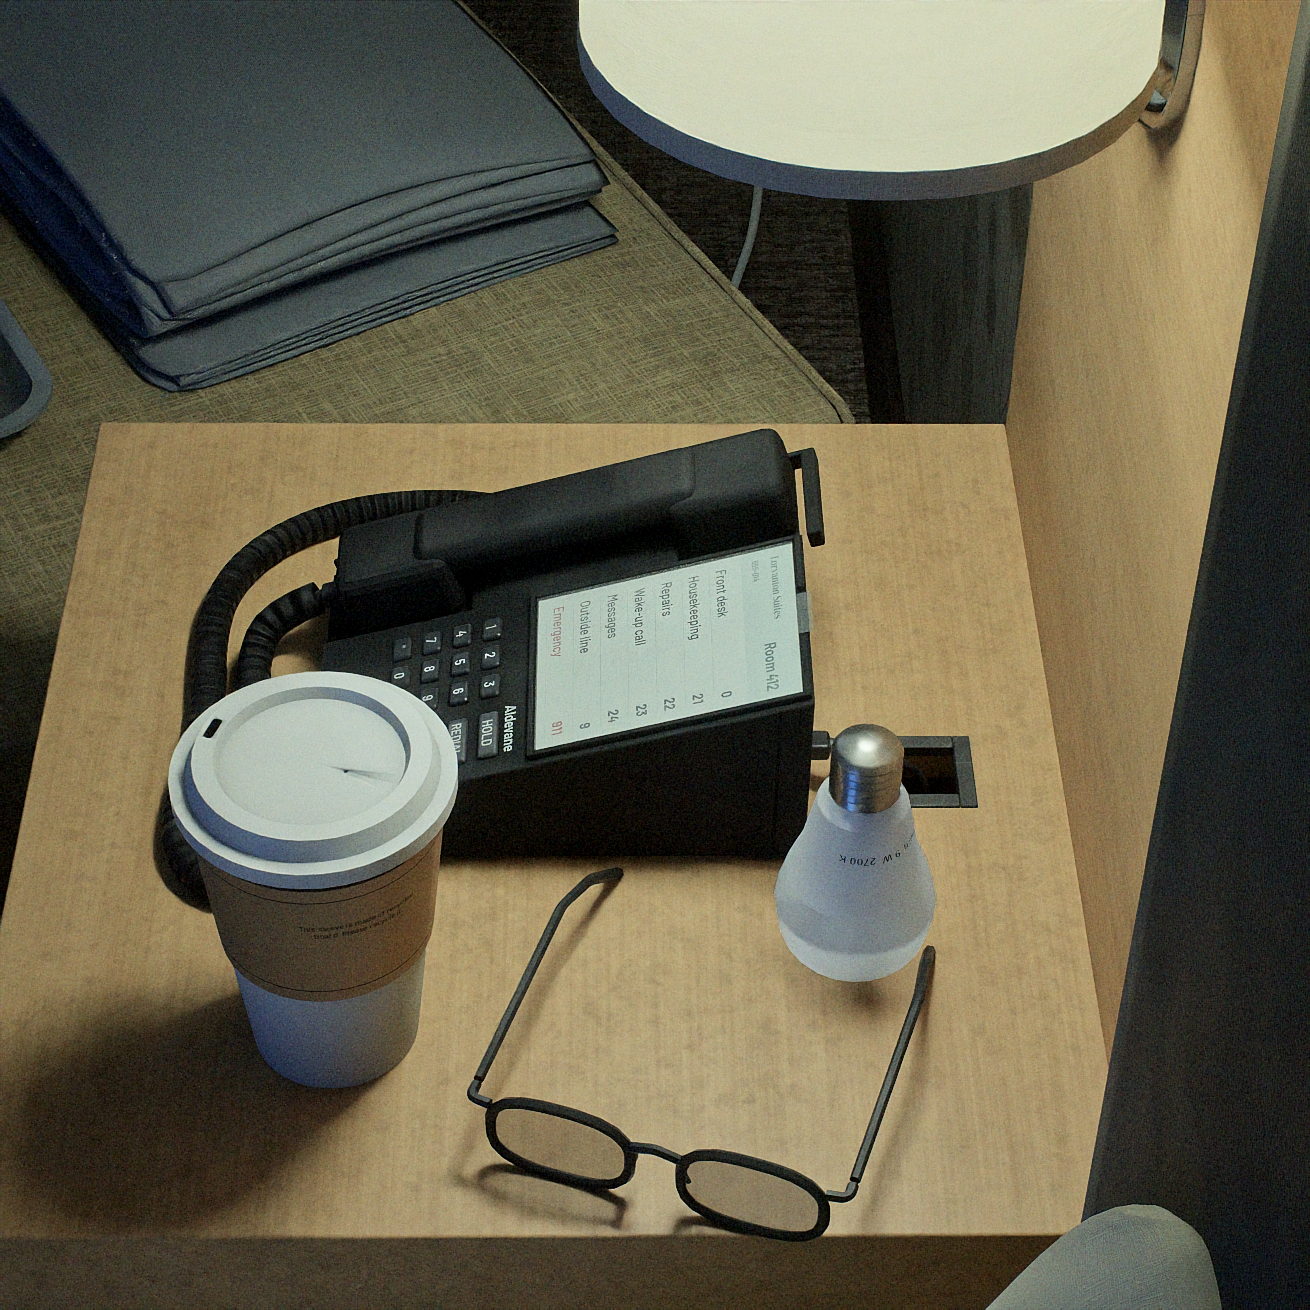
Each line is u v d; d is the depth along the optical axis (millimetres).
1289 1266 539
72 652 1233
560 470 1325
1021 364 1301
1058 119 794
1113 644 1068
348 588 1190
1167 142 966
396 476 1321
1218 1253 606
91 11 1758
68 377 1674
